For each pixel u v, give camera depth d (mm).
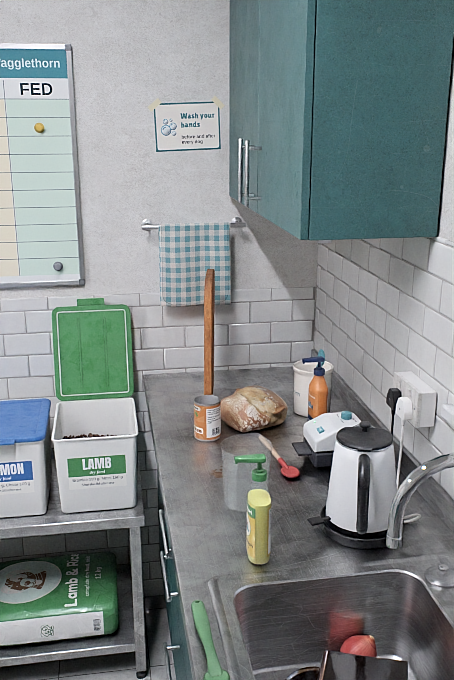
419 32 1481
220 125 2364
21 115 2242
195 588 1406
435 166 1568
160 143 2347
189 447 2000
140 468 2663
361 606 1466
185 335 2546
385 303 1940
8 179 2289
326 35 1453
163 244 2381
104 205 2376
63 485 2190
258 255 2510
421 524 1625
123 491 2230
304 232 1564
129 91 2288
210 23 2269
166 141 2348
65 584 2437
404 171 1560
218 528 1609
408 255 1778
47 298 2429
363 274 2095
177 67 2291
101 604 2362
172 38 2264
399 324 1854
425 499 1724
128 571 2779
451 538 1571
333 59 1469
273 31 1709
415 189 1576
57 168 2304
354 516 1528
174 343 2546
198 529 1605
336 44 1461
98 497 2223
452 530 1593
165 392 2395
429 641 1390
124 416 2468
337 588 1447
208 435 2030
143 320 2504
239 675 1184
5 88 2212
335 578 1441
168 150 2357
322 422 1920
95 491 2215
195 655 1232
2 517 2196
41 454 2153
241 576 1436
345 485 1528
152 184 2382
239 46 2119
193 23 2261
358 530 1473
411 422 1686
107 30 2227
